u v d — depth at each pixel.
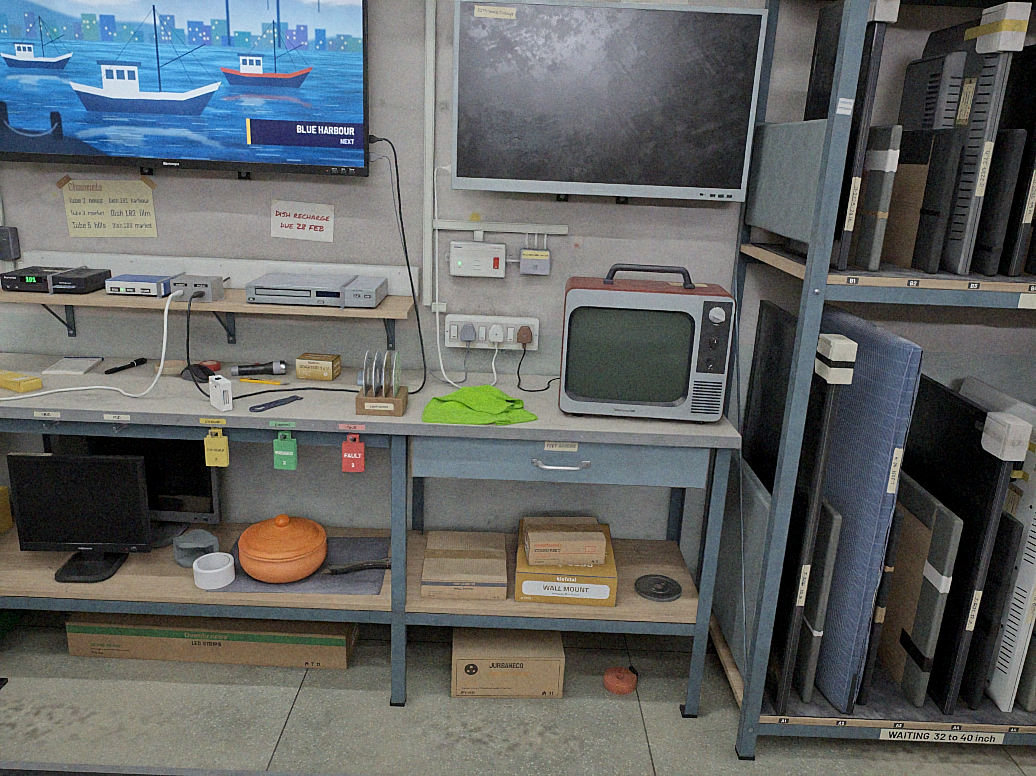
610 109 1.921
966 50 1.649
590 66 1.893
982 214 1.686
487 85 1.907
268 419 1.823
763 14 1.857
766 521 1.829
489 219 2.148
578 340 1.862
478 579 2.032
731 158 1.953
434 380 2.170
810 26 2.008
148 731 1.957
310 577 2.108
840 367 1.659
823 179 1.565
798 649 1.998
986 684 2.006
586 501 2.381
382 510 2.393
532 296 2.207
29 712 2.003
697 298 1.805
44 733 1.936
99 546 2.067
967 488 1.888
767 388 2.092
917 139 1.726
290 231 2.158
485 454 1.865
